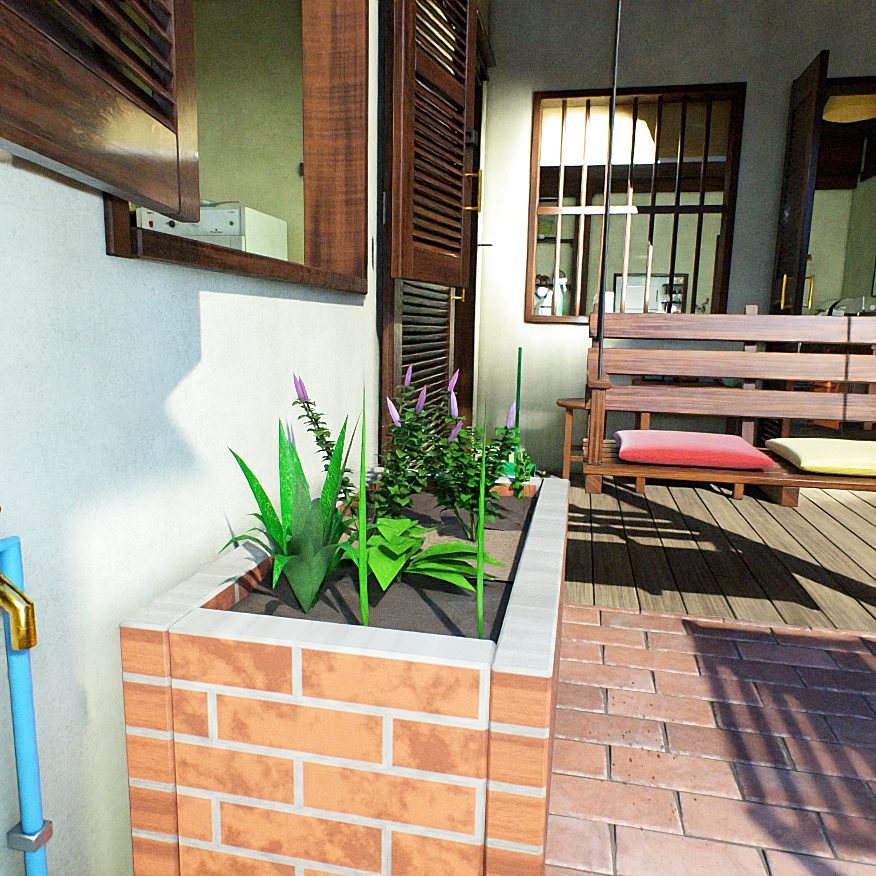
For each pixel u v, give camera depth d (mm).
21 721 752
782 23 3518
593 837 1166
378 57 1933
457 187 2208
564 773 1339
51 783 841
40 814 780
